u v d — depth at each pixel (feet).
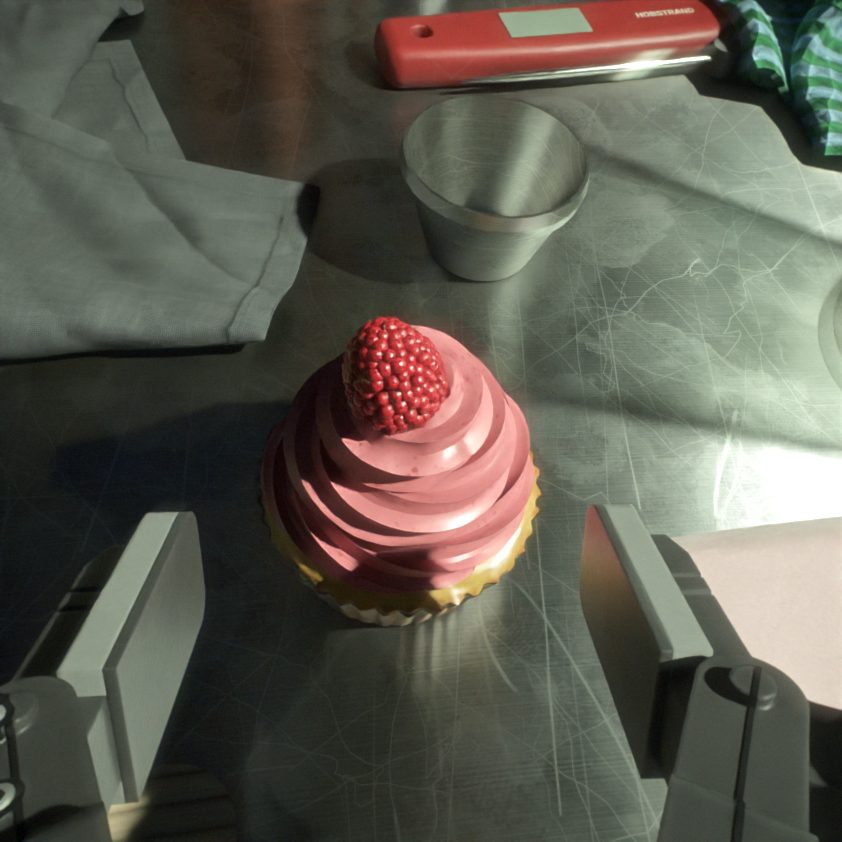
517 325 0.811
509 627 0.624
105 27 0.960
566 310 0.831
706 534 0.689
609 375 0.786
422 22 1.010
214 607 0.607
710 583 0.658
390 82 1.005
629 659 0.360
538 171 0.848
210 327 0.699
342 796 0.544
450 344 0.505
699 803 0.233
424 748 0.567
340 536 0.521
